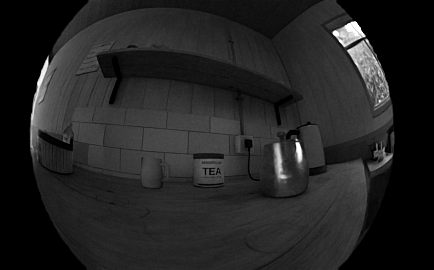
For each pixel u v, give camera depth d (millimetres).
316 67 720
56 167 81
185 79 613
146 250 54
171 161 524
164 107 571
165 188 341
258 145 706
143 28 607
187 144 565
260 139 721
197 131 594
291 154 212
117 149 443
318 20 405
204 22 837
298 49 866
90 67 409
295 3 446
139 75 529
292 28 833
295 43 878
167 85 597
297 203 150
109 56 333
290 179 196
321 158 386
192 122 594
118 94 492
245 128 696
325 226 53
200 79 619
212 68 537
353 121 431
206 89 673
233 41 825
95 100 431
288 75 1071
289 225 90
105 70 408
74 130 341
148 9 666
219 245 78
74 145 331
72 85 340
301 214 106
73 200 60
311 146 418
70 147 169
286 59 1060
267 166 234
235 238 88
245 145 602
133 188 271
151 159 326
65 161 132
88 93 411
